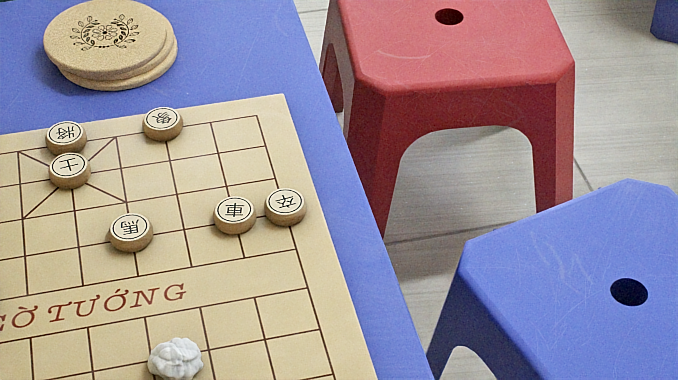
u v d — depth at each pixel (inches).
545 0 53.96
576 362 38.79
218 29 38.92
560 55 50.89
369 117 50.37
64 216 31.86
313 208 32.17
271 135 34.36
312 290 30.01
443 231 57.32
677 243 42.78
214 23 39.16
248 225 31.32
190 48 38.15
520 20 52.75
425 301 54.07
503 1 53.81
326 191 33.34
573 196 59.19
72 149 33.46
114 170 33.21
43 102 36.09
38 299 29.71
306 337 28.90
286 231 31.53
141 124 34.67
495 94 49.95
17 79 36.90
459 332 42.71
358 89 50.03
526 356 39.08
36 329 29.01
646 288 41.18
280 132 34.46
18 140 34.10
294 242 31.23
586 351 39.13
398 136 50.62
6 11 39.55
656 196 44.56
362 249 31.71
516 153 61.50
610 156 61.39
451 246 56.61
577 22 70.03
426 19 52.74
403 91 49.24
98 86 36.37
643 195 44.59
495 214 58.20
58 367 28.17
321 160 34.29
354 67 50.32
